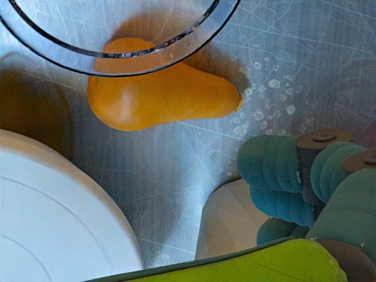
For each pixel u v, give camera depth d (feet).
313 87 2.241
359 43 2.193
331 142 0.564
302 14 2.142
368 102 2.276
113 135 2.256
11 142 1.986
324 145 0.561
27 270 2.122
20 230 2.065
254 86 2.225
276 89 2.234
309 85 2.237
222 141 2.293
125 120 2.006
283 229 0.701
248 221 2.086
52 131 2.233
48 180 2.007
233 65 2.191
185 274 0.377
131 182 2.328
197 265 0.386
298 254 0.390
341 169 0.516
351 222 0.434
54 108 2.202
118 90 1.966
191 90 2.062
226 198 2.265
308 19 2.150
